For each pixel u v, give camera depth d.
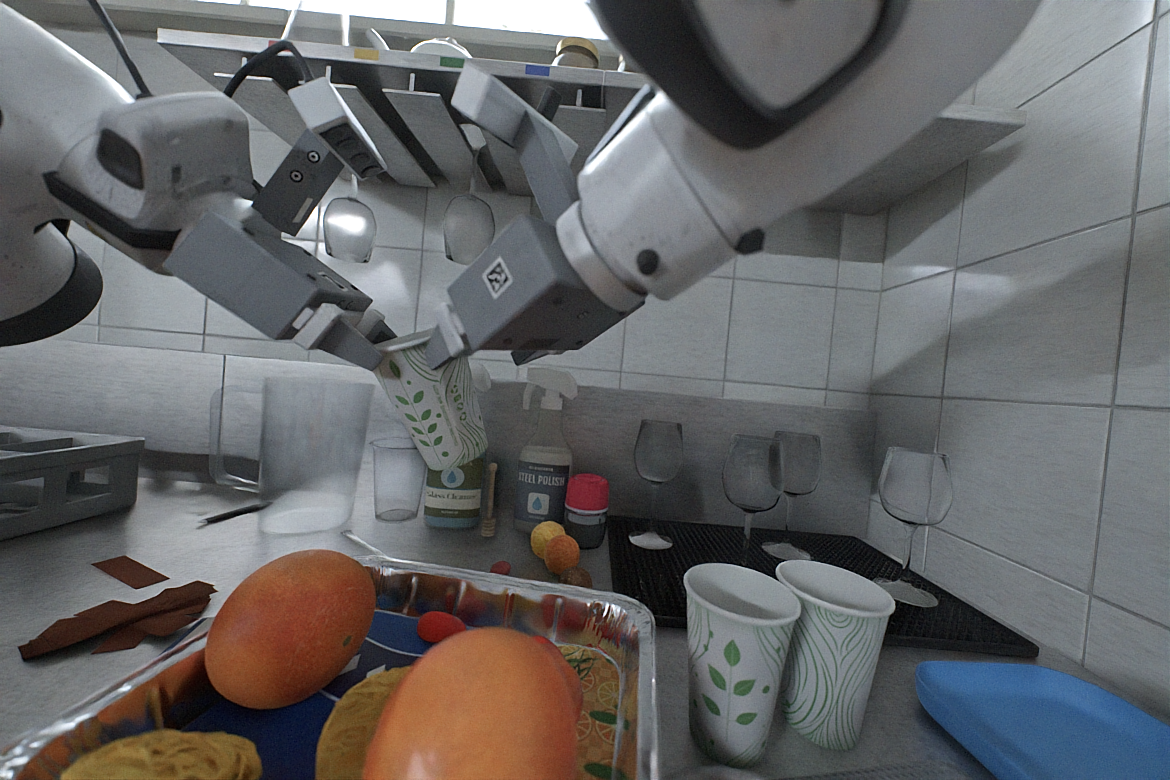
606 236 0.194
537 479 0.618
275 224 0.277
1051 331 0.479
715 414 0.730
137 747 0.184
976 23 0.135
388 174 0.766
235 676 0.242
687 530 0.676
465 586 0.385
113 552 0.465
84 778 0.168
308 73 0.265
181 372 0.721
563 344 0.291
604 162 0.194
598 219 0.193
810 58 0.123
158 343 0.769
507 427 0.727
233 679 0.242
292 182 0.275
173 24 0.735
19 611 0.355
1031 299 0.504
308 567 0.279
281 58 0.492
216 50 0.488
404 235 0.769
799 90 0.131
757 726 0.263
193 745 0.193
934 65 0.142
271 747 0.244
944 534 0.596
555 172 0.241
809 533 0.711
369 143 0.291
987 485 0.538
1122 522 0.401
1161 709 0.364
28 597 0.374
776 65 0.122
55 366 0.719
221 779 0.207
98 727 0.217
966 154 0.561
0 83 0.214
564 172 0.251
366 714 0.239
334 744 0.221
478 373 0.626
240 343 0.770
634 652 0.317
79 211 0.233
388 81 0.516
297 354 0.772
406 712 0.159
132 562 0.446
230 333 0.770
